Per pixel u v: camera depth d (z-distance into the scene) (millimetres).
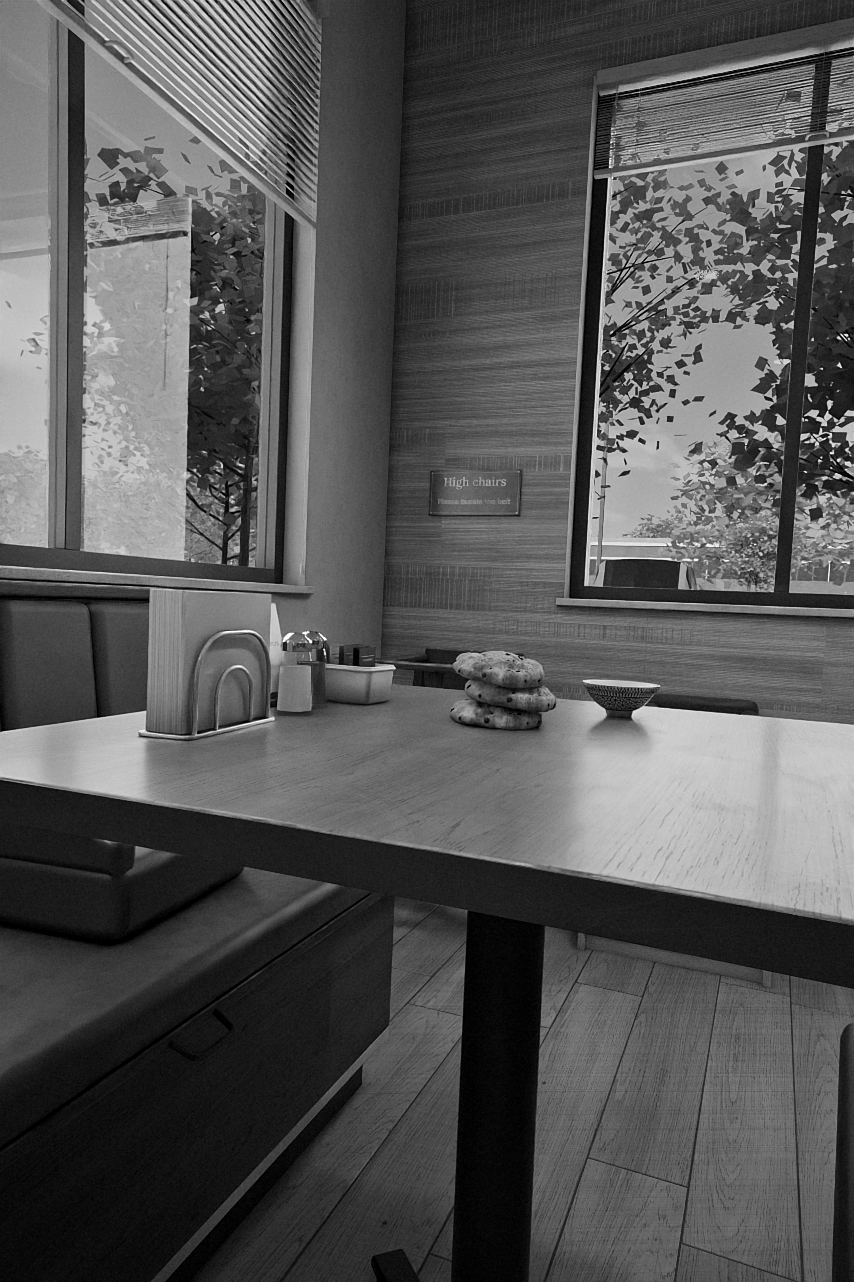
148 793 538
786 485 2407
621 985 2017
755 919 383
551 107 2539
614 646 2525
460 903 439
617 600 2500
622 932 406
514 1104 809
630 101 2448
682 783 643
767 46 2294
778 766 735
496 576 2653
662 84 2489
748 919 384
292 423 2331
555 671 2594
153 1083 952
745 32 2340
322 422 2368
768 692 2373
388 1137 1416
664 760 738
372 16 2499
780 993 2020
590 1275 1151
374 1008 1492
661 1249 1203
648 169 2442
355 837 464
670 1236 1228
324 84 2277
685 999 1962
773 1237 1239
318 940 1243
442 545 2716
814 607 2387
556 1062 1667
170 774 595
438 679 2219
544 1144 1416
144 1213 954
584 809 545
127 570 1798
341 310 2430
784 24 2305
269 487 2313
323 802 533
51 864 1021
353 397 2527
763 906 383
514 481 2615
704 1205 1295
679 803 575
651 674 2489
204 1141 1049
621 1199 1297
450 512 2696
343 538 2522
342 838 465
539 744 792
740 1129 1486
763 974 2048
